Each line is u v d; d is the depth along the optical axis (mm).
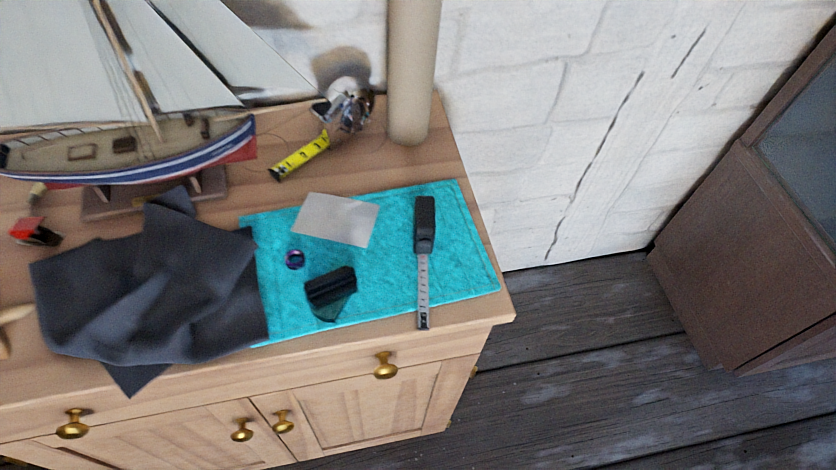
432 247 634
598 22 830
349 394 821
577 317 1455
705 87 1016
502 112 956
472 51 825
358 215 684
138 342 559
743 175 1155
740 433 1300
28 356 564
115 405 635
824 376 1390
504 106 944
